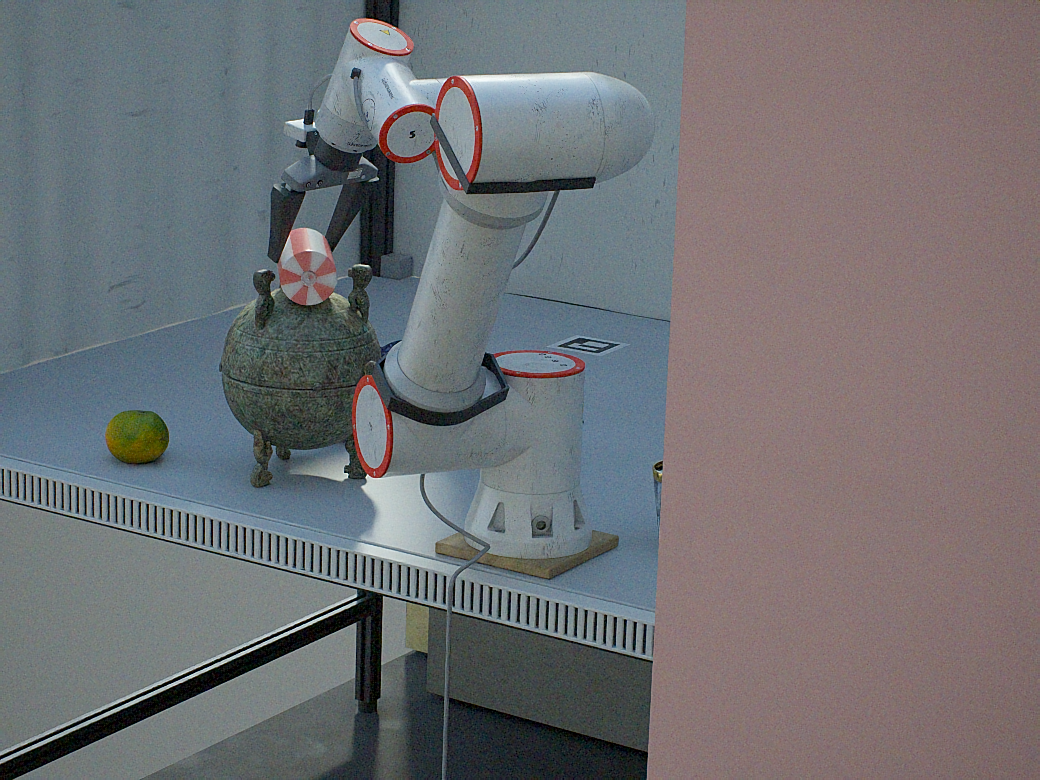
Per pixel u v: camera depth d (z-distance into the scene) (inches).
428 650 189.03
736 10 48.69
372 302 171.64
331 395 129.79
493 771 177.65
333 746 180.80
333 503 129.92
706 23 49.08
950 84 46.70
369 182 131.31
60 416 143.13
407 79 123.29
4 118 148.35
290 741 181.37
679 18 165.13
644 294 170.17
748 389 50.11
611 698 181.24
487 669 186.51
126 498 130.35
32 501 134.04
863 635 49.79
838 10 47.59
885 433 48.72
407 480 134.06
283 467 135.47
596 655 181.22
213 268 166.36
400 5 175.89
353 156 127.98
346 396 130.24
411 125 122.11
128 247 159.16
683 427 51.05
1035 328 46.72
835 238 48.50
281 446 132.06
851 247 48.36
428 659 189.19
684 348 50.69
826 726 50.61
